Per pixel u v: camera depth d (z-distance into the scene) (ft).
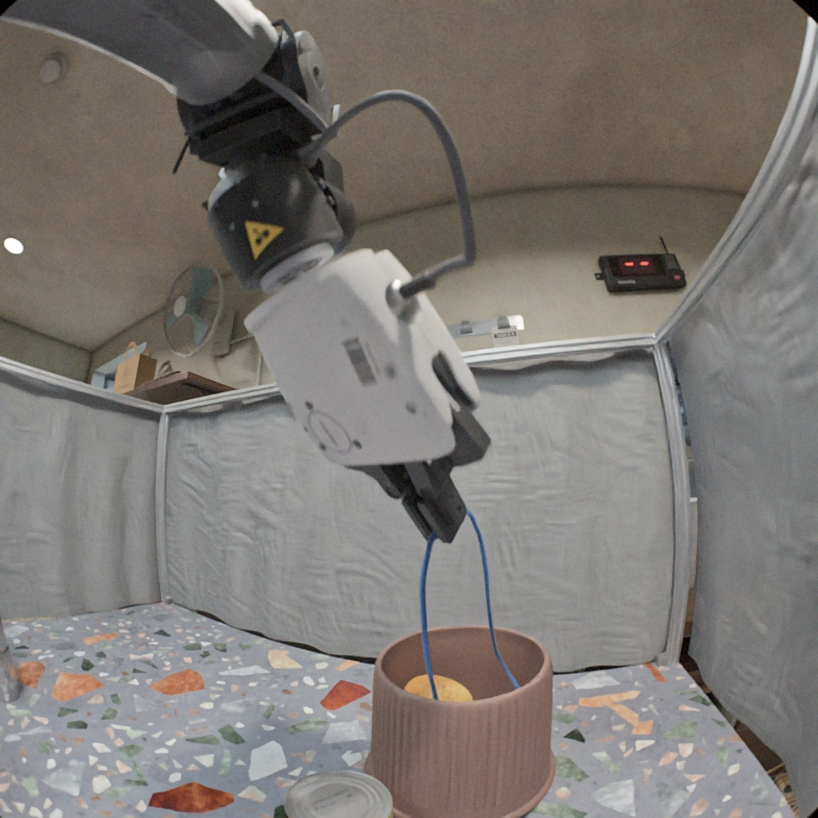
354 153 2.999
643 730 0.702
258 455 2.237
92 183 2.326
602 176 3.060
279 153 0.448
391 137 2.810
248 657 1.601
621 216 3.060
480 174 3.324
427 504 0.635
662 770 0.447
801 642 0.347
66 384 1.658
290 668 1.544
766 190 0.394
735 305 0.818
